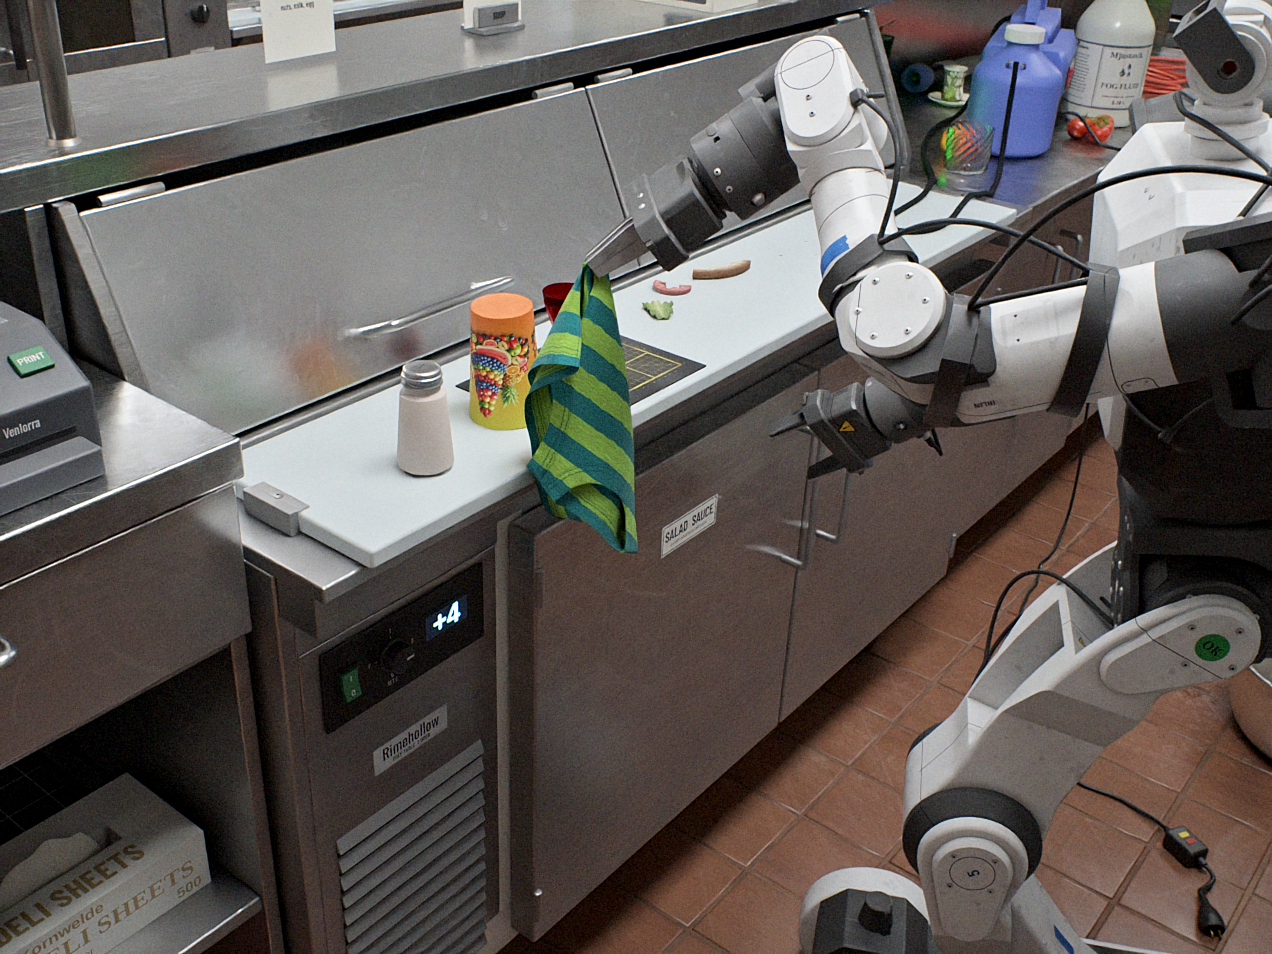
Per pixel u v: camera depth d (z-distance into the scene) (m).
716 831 2.255
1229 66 1.034
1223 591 1.219
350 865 1.480
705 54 2.435
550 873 1.762
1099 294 0.950
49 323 1.294
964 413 1.030
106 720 1.548
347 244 1.488
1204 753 2.475
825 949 1.801
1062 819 2.310
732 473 1.791
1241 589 1.216
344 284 1.481
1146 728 2.532
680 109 1.921
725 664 1.969
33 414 1.081
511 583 1.539
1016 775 1.380
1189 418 1.077
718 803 2.314
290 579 1.226
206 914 1.430
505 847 1.738
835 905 1.860
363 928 1.540
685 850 2.213
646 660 1.775
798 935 1.959
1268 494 1.131
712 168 1.180
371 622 1.379
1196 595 1.227
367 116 1.519
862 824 2.281
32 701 1.106
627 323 1.698
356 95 1.497
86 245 1.264
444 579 1.451
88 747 1.612
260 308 1.403
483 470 1.353
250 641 1.317
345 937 1.525
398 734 1.478
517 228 1.675
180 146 1.342
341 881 1.482
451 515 1.288
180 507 1.162
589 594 1.608
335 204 1.480
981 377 0.994
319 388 1.448
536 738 1.623
